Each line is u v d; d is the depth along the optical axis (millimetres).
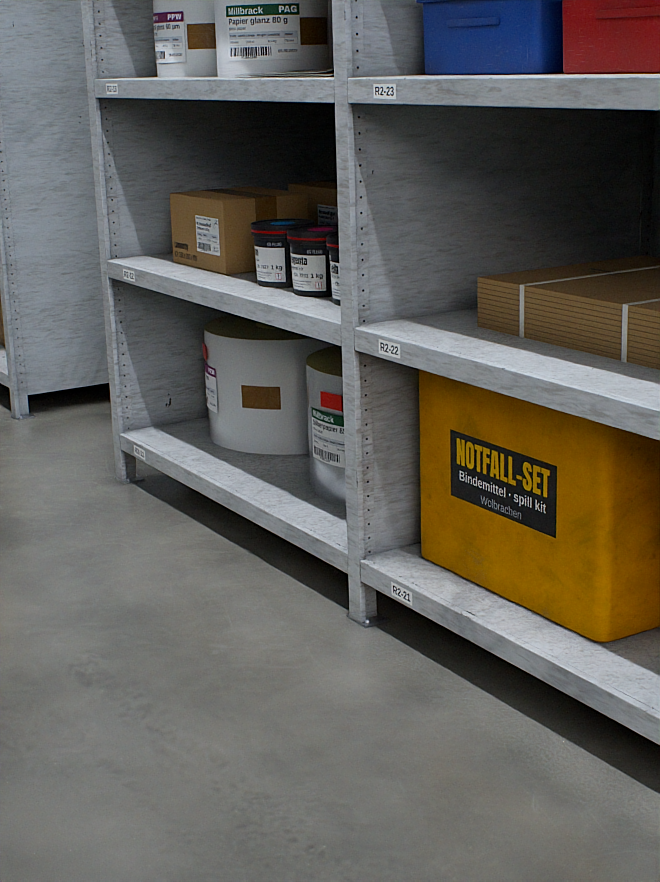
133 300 3186
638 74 1742
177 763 1950
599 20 1819
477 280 2210
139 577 2656
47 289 3849
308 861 1703
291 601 2516
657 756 1926
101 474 3328
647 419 1707
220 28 2668
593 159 2466
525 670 2009
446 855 1706
